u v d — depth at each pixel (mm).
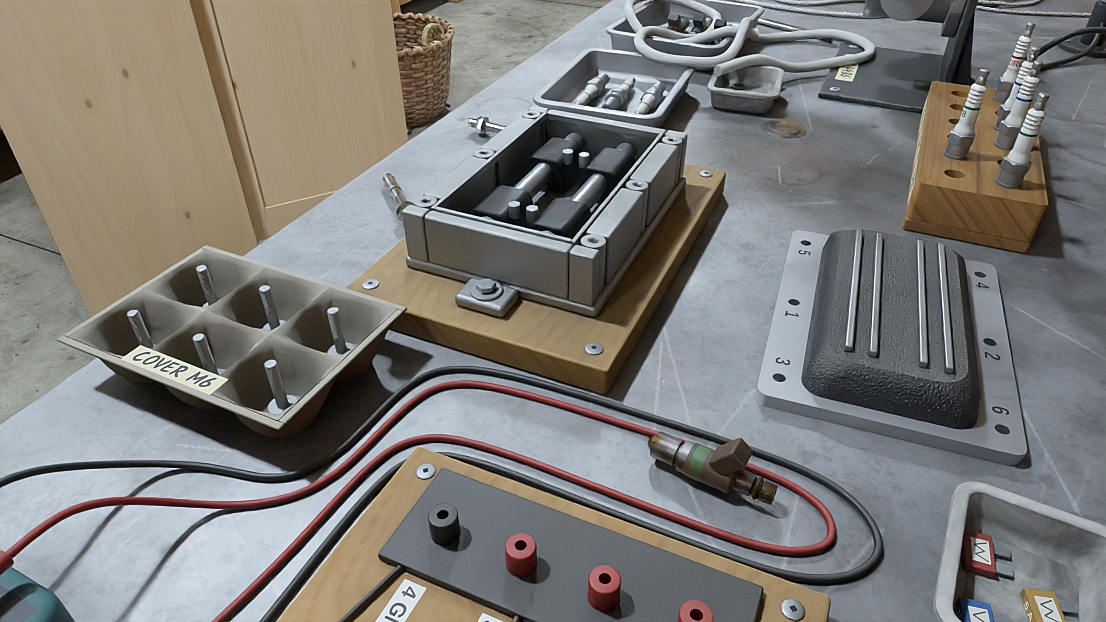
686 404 394
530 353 404
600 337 409
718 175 563
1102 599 293
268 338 391
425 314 425
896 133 670
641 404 394
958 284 436
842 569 316
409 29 3008
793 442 373
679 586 289
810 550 319
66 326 1891
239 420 384
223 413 388
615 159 507
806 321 438
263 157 1921
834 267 452
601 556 300
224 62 1754
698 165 618
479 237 423
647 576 293
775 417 387
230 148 1836
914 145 650
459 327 417
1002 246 514
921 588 309
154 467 352
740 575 298
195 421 384
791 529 332
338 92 1928
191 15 1645
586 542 305
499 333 411
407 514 316
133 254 1826
